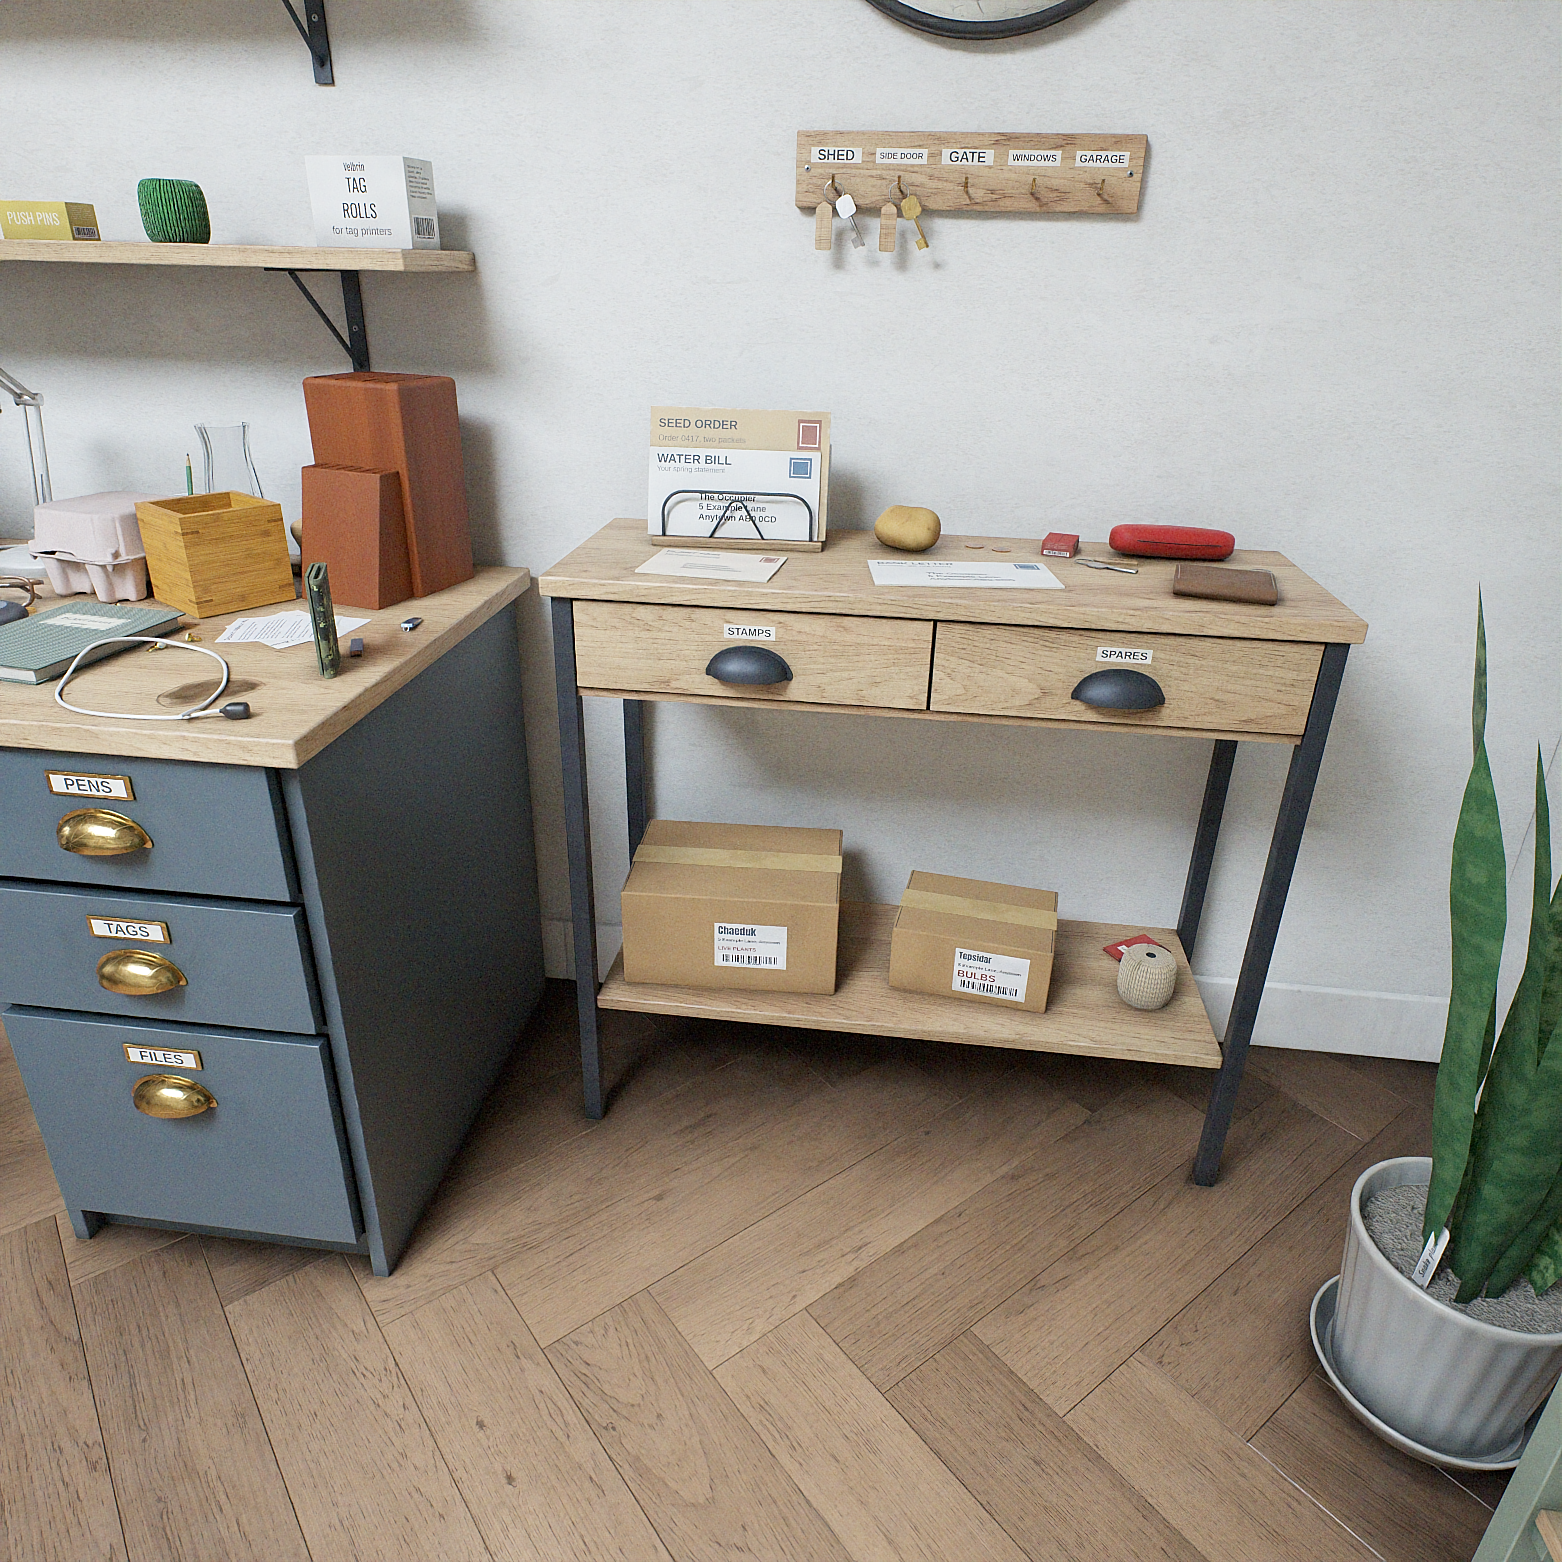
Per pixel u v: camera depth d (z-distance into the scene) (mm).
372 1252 1331
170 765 1051
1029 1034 1463
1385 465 1420
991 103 1309
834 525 1542
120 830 1075
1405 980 1727
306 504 1396
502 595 1503
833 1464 1150
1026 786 1670
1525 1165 1004
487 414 1538
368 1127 1262
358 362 1514
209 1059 1206
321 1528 1080
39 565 1489
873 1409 1207
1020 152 1310
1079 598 1223
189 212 1340
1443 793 1593
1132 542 1381
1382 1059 1772
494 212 1428
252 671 1175
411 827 1317
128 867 1109
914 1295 1343
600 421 1522
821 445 1376
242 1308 1304
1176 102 1285
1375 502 1440
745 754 1707
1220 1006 1772
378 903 1246
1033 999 1497
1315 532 1465
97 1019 1212
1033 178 1288
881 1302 1332
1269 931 1338
